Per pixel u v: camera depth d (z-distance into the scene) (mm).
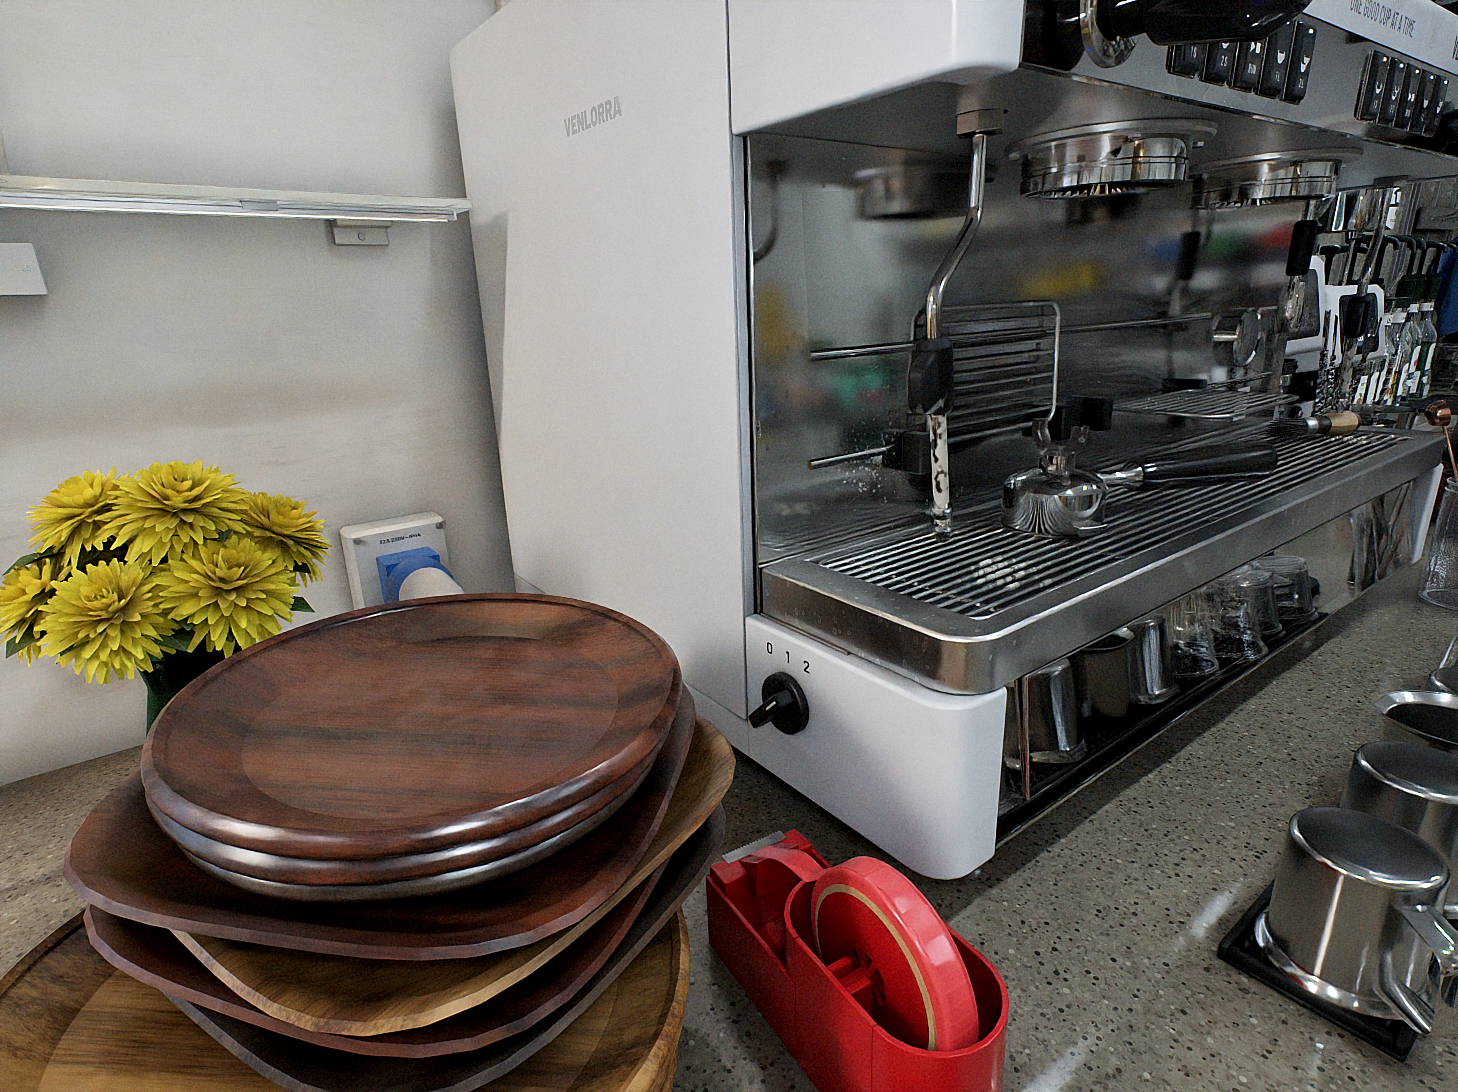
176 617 464
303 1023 250
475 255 729
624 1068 291
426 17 693
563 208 576
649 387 532
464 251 753
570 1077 296
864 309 498
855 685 425
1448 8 621
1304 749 615
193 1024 314
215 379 658
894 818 422
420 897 271
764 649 486
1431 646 777
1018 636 394
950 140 469
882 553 537
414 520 752
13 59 551
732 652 517
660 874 344
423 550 746
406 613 440
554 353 638
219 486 500
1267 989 411
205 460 667
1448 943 352
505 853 273
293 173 659
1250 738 632
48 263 583
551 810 277
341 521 741
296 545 530
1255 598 597
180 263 628
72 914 494
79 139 579
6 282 555
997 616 403
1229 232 765
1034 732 436
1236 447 593
